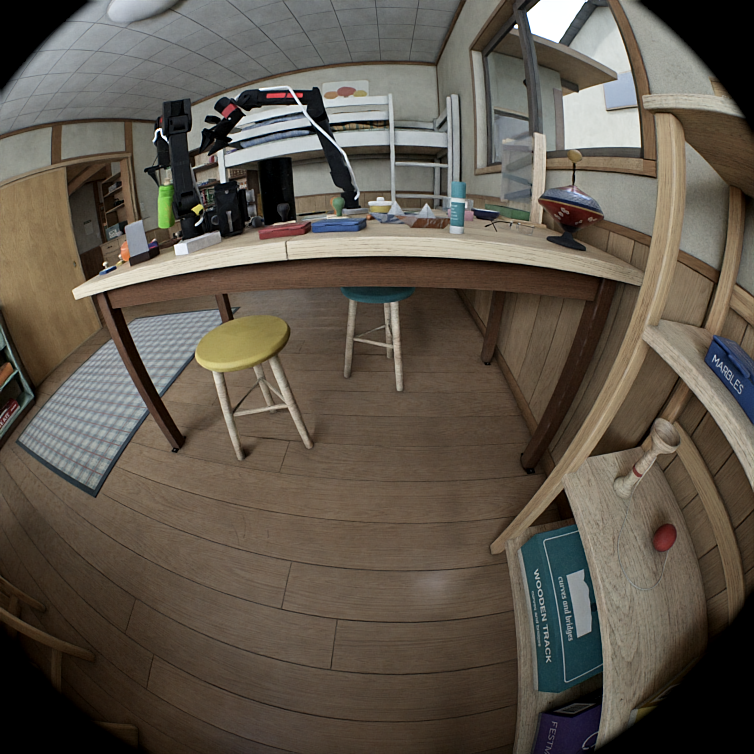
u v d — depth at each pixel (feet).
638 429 1.373
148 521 2.243
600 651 0.572
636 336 0.774
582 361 1.940
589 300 1.688
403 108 7.289
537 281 1.681
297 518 2.519
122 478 2.660
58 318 5.110
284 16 2.853
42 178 2.897
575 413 2.293
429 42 4.484
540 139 1.960
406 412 3.763
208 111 7.189
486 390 4.043
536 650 0.916
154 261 1.706
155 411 2.797
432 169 8.586
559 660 0.669
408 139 5.703
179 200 1.872
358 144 5.887
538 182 2.256
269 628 1.542
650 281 0.657
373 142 5.830
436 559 2.103
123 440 3.203
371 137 5.751
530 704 0.548
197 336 5.914
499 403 3.785
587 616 0.856
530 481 2.666
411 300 7.018
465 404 3.823
